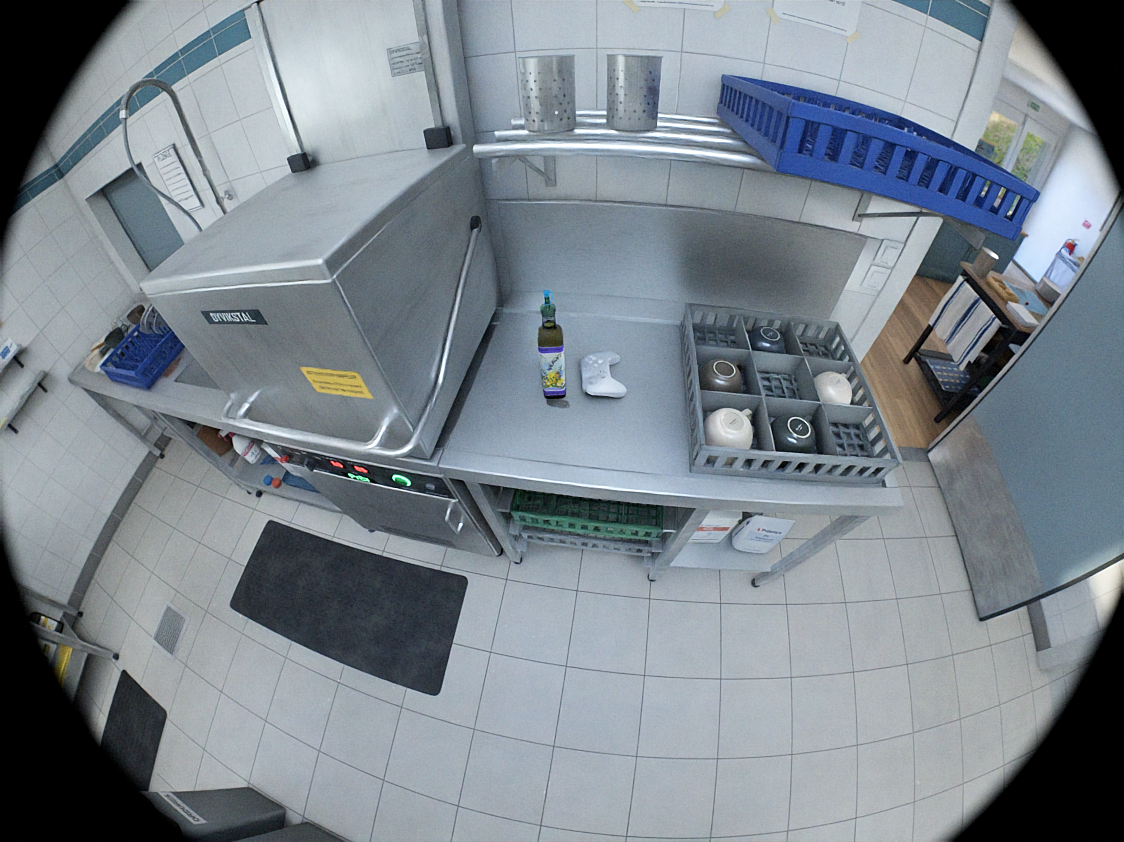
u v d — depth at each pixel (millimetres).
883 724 911
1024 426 1032
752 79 666
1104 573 623
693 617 1314
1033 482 944
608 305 1175
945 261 2787
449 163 730
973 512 1273
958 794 600
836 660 1123
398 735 1026
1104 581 611
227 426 920
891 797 704
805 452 728
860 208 833
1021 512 982
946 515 1445
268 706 1019
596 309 1162
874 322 1092
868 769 809
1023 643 911
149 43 550
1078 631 662
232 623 1226
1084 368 724
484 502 985
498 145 538
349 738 994
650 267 1105
